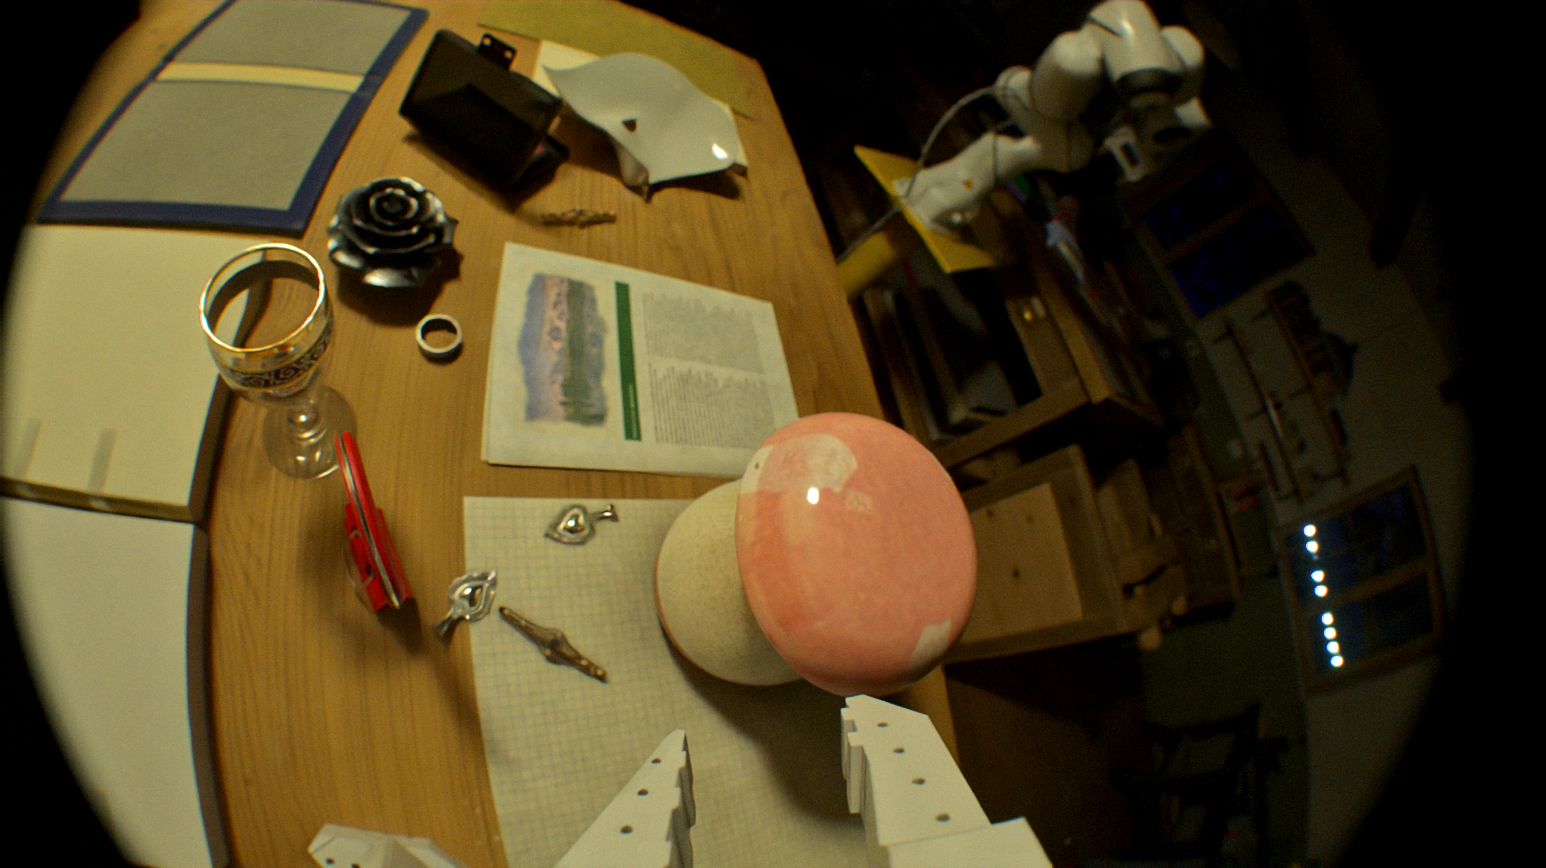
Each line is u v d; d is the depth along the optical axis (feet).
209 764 0.352
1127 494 5.224
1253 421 7.445
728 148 1.374
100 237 0.389
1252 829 3.968
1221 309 8.346
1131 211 10.175
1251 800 4.213
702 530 0.717
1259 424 7.322
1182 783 5.473
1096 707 7.118
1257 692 6.435
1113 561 3.636
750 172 1.594
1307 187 5.834
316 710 0.486
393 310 0.771
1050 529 4.201
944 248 3.190
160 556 0.383
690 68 1.725
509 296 0.910
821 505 0.527
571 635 0.736
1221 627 7.520
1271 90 5.714
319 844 0.373
